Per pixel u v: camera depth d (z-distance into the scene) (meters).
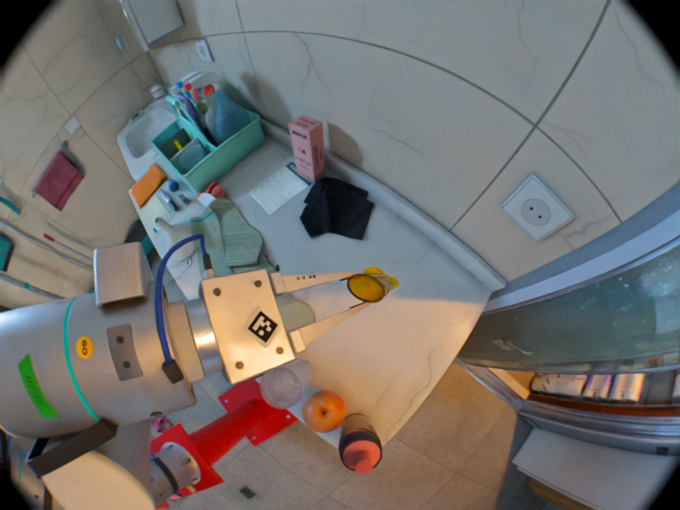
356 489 0.921
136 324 0.088
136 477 0.061
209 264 0.168
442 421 1.061
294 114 0.470
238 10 0.227
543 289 0.327
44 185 0.414
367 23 0.183
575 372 0.383
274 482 0.930
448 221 0.423
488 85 0.169
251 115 0.523
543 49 0.082
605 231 0.156
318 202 0.486
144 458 0.091
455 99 0.217
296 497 0.893
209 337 0.128
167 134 0.556
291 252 0.480
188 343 0.117
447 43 0.155
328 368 0.405
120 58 0.429
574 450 0.498
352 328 0.429
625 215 0.115
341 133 0.431
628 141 0.066
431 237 0.478
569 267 0.248
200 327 0.127
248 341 0.155
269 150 0.583
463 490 0.859
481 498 0.805
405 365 0.404
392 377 0.397
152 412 0.086
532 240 0.287
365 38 0.209
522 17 0.067
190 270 0.468
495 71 0.147
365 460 0.224
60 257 0.722
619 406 0.317
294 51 0.292
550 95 0.119
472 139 0.249
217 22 0.272
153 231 0.504
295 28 0.239
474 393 1.106
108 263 0.085
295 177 0.545
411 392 0.386
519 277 0.368
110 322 0.079
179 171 0.479
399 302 0.445
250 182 0.545
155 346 0.091
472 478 0.888
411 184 0.419
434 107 0.250
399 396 0.384
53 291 0.739
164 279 1.349
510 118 0.182
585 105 0.090
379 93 0.288
